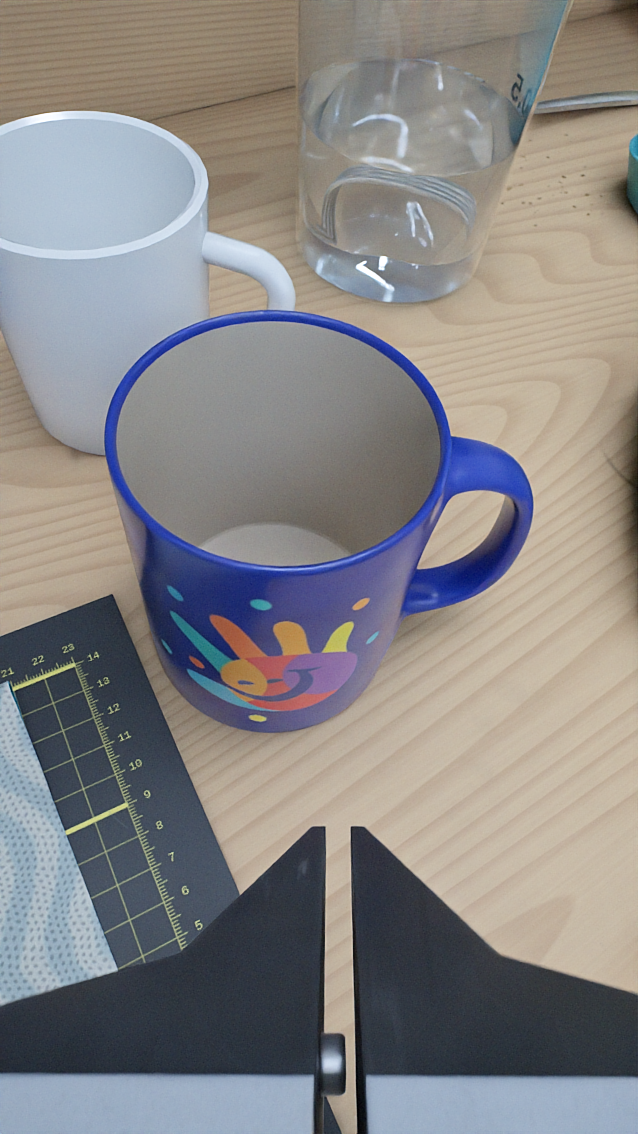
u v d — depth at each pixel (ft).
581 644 0.853
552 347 1.123
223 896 0.669
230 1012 0.244
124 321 0.752
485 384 1.067
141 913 0.656
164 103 1.350
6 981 0.612
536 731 0.792
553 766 0.772
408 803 0.739
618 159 1.435
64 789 0.706
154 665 0.793
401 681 0.809
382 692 0.800
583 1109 0.202
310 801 0.732
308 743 0.763
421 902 0.322
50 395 0.851
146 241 0.694
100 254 0.680
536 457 1.001
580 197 1.351
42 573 0.841
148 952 0.640
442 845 0.720
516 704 0.806
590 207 1.337
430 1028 0.236
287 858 0.371
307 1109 0.203
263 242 1.198
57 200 0.862
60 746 0.728
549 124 1.484
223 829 0.710
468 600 0.871
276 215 1.240
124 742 0.736
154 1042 0.233
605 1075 0.220
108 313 0.736
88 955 0.628
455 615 0.859
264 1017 0.241
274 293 0.814
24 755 0.710
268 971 0.269
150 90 1.318
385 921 0.306
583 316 1.169
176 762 0.730
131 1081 0.211
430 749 0.771
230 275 1.147
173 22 1.254
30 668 0.768
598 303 1.190
